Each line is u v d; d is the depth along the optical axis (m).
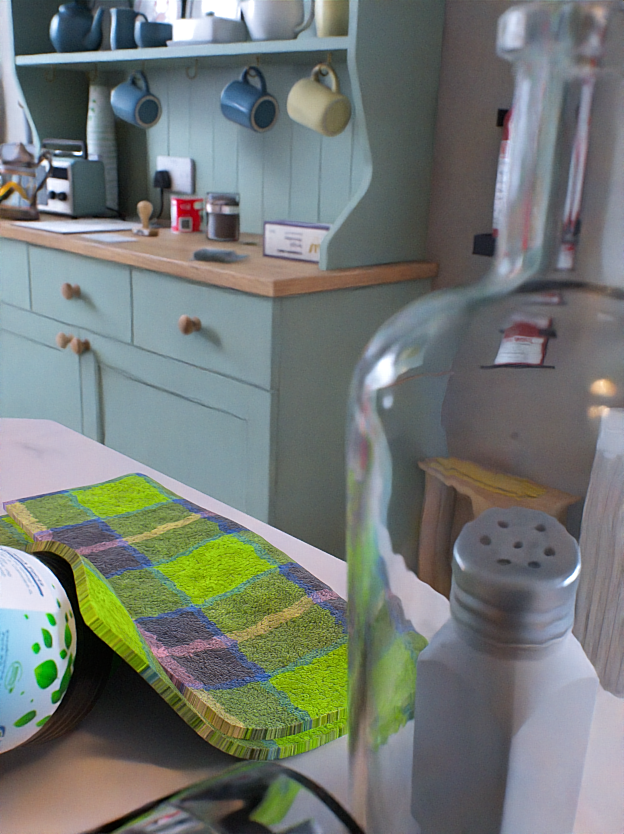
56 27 2.241
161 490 0.511
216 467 1.747
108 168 2.432
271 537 0.479
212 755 0.310
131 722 0.326
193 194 2.296
